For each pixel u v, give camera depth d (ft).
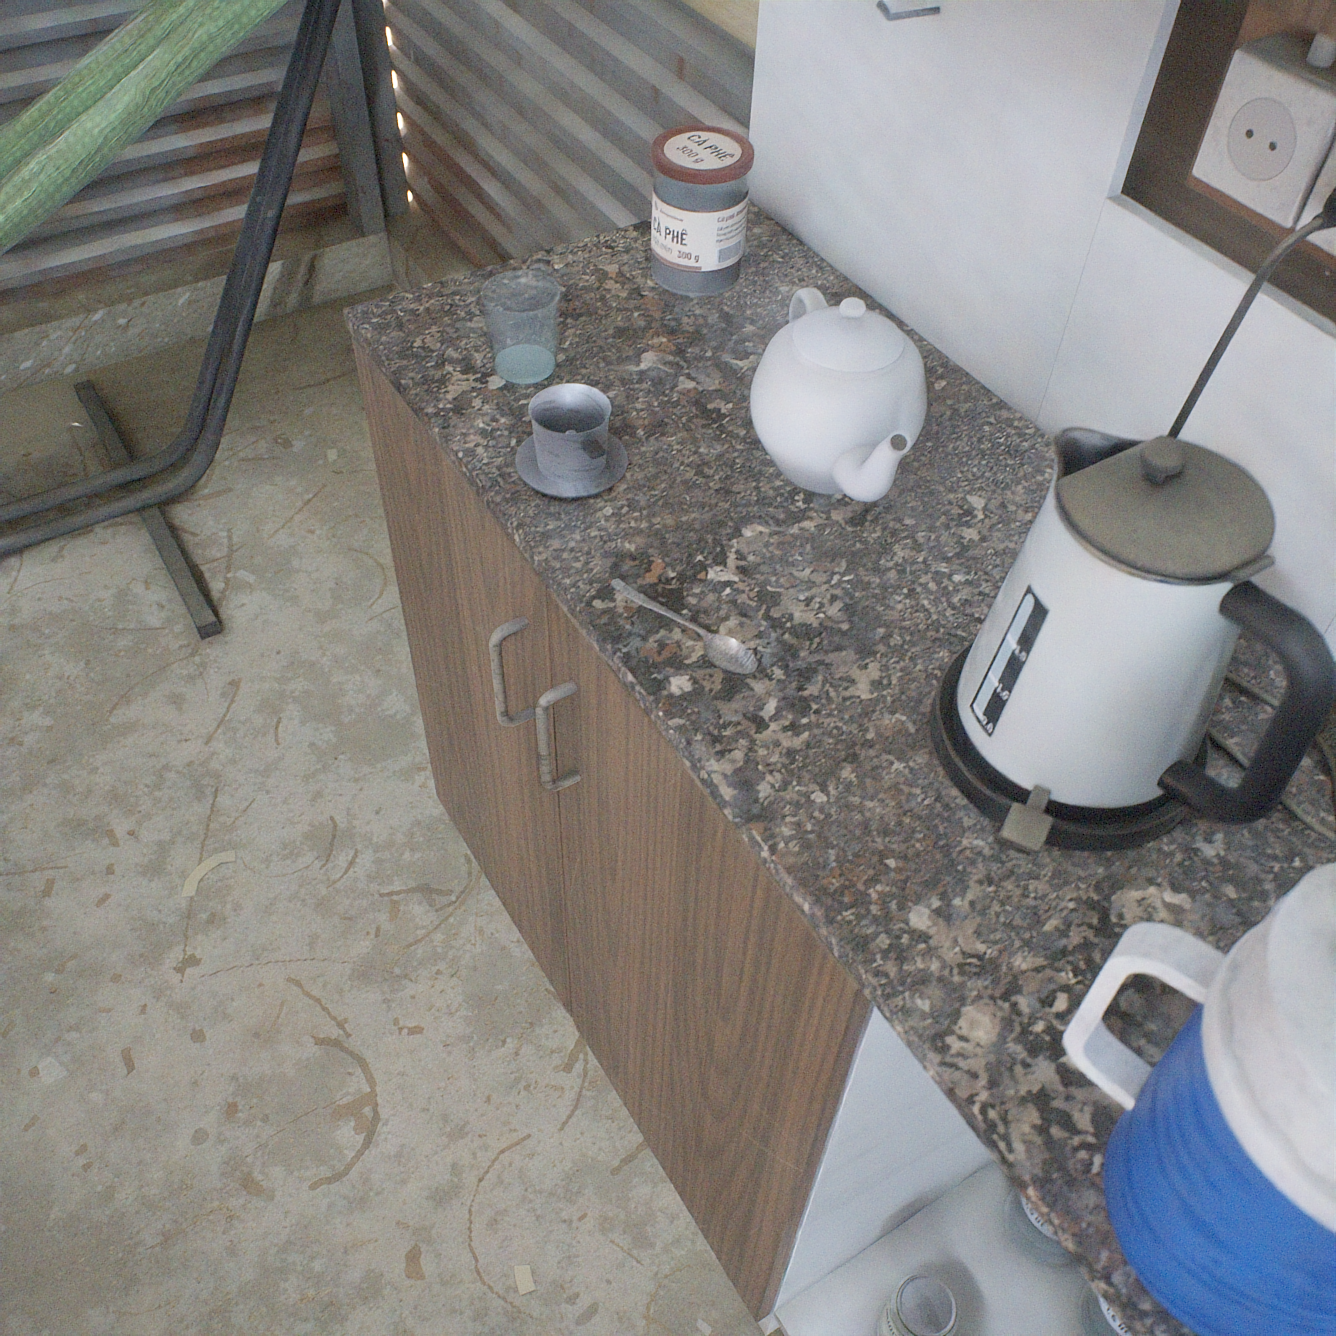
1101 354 3.274
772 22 3.905
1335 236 2.596
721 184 3.986
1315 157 2.569
